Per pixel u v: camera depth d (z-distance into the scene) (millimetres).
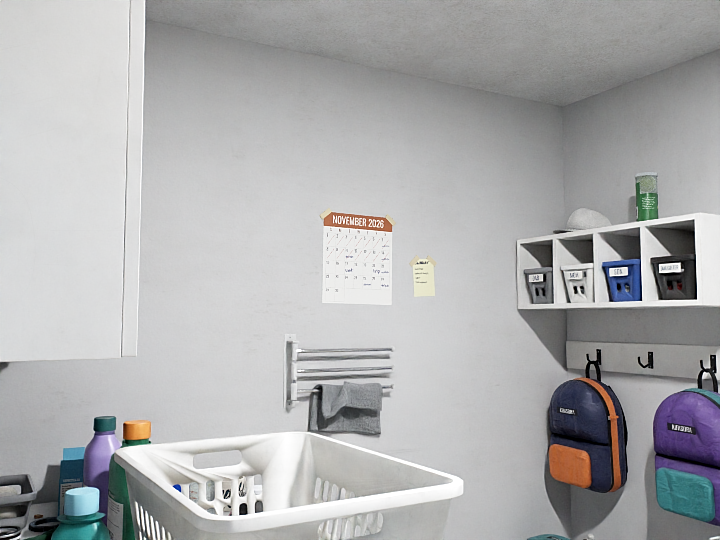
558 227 3129
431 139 2814
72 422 2094
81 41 823
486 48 2513
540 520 2966
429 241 2777
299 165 2517
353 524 1342
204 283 2318
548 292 2838
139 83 855
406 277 2713
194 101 2341
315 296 2515
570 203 3122
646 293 2402
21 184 782
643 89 2803
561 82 2870
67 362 2097
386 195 2691
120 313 825
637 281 2460
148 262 2232
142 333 2209
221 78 2393
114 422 1779
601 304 2569
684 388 2592
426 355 2735
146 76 2268
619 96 2906
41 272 786
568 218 3129
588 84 2894
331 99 2599
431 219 2789
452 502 2751
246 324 2380
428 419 2720
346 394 2452
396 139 2731
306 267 2505
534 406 2991
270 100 2477
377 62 2649
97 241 817
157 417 2216
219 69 2391
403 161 2740
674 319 2639
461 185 2874
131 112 848
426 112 2810
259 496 1511
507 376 2929
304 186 2521
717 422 2285
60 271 796
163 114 2287
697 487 2300
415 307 2724
